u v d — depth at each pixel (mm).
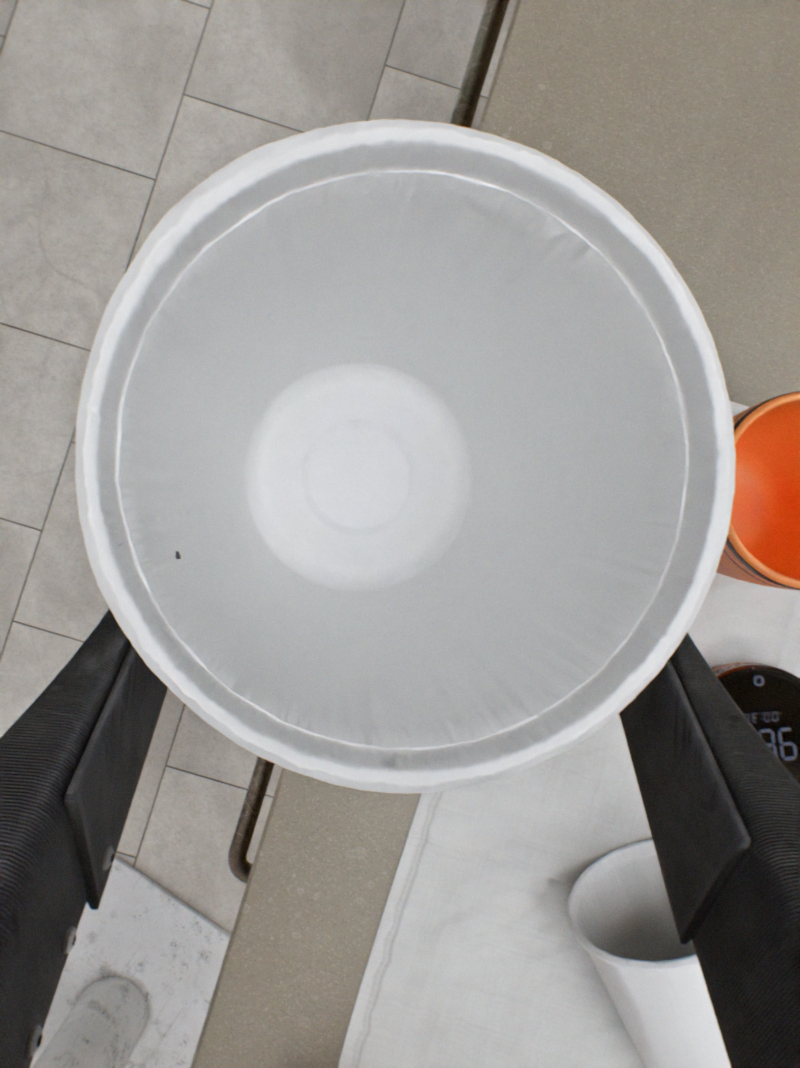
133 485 98
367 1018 358
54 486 1252
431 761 96
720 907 83
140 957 1218
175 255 88
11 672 1239
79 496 87
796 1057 68
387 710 111
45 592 1245
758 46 382
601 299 106
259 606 134
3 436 1252
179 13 1287
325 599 166
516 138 376
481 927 361
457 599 153
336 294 132
